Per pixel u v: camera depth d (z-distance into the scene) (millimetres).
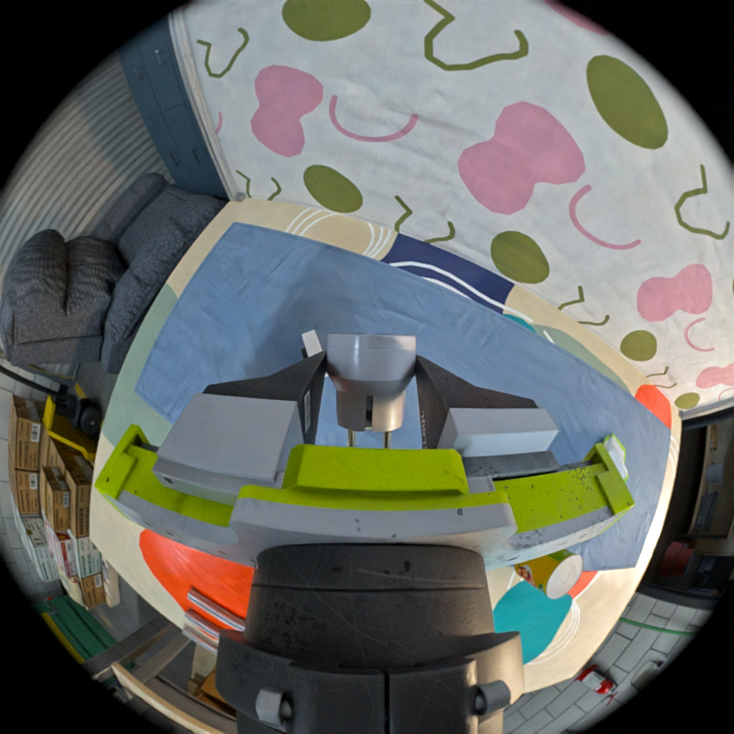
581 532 53
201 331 396
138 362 376
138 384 365
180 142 850
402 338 117
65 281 362
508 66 101
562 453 372
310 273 429
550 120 145
